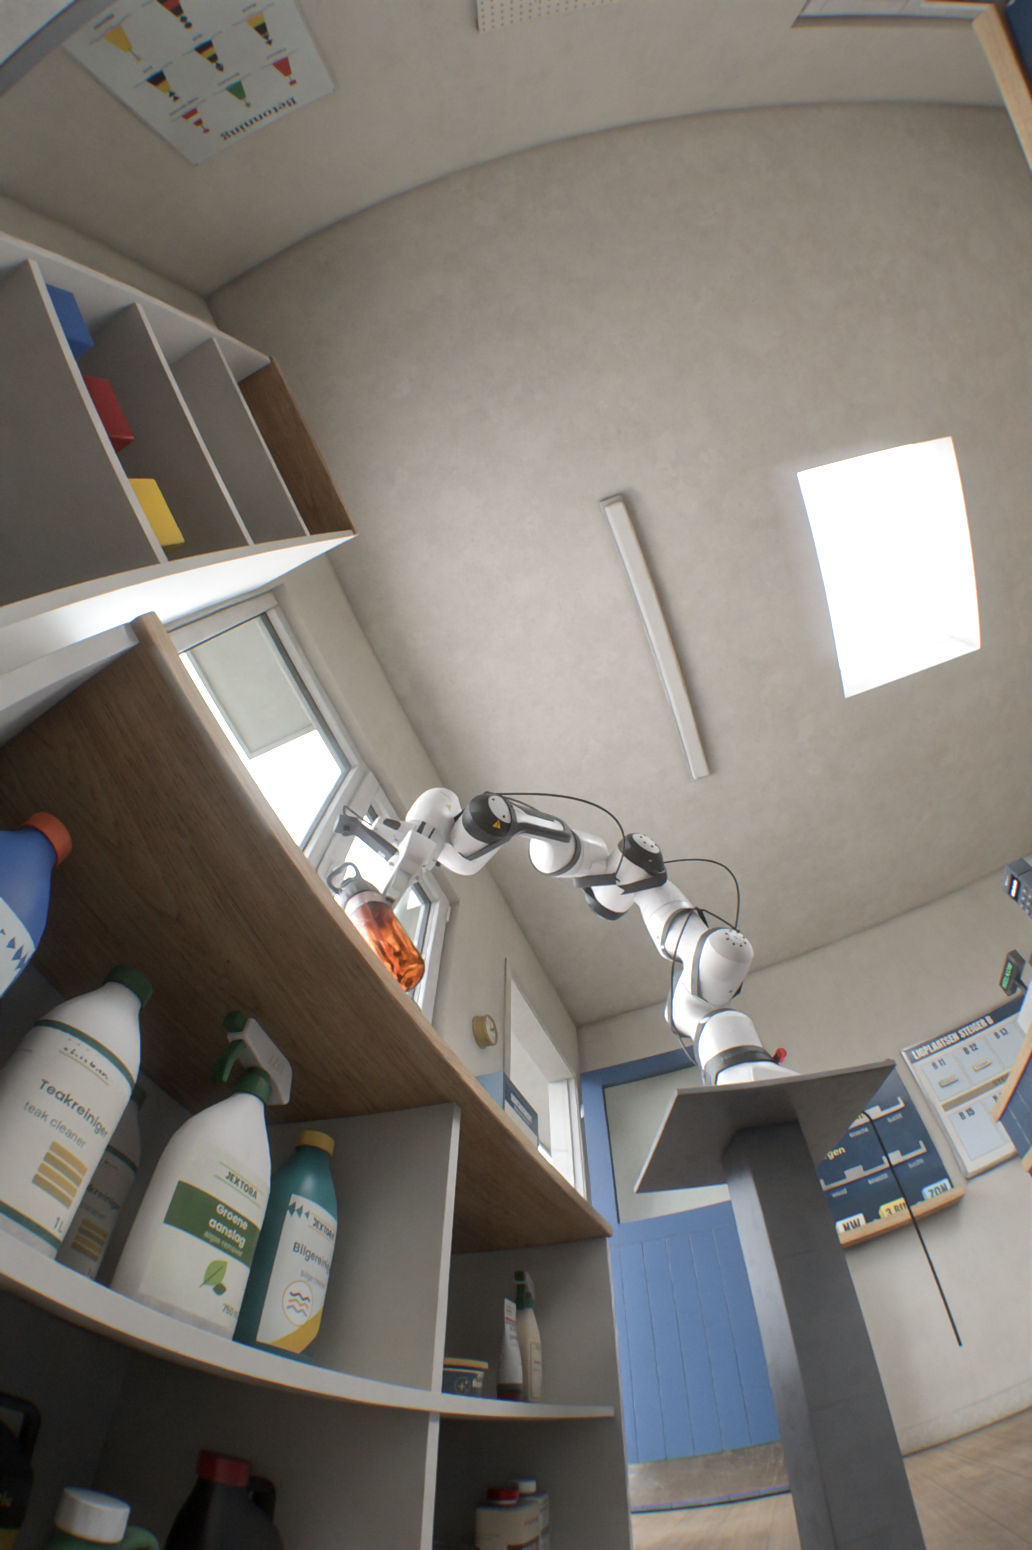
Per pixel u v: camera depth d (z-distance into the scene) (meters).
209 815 0.416
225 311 1.503
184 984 0.516
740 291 1.471
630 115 1.082
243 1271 0.296
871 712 2.257
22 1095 0.238
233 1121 0.368
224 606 1.256
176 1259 0.253
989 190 1.028
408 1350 0.351
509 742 2.359
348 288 1.497
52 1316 0.320
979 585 1.940
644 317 1.551
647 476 1.841
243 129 0.726
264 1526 0.169
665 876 1.211
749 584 2.019
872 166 1.099
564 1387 0.616
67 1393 0.272
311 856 1.342
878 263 1.330
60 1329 0.317
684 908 1.125
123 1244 0.453
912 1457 0.737
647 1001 3.128
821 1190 0.588
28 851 0.289
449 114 0.937
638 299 1.518
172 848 0.432
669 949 1.086
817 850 2.615
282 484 0.996
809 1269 0.492
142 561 0.569
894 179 1.111
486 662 2.196
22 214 0.591
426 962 1.722
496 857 2.637
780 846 2.603
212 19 0.373
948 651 2.176
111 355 0.627
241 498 1.004
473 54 0.694
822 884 2.720
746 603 2.056
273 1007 0.525
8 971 0.242
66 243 0.748
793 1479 0.295
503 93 0.885
